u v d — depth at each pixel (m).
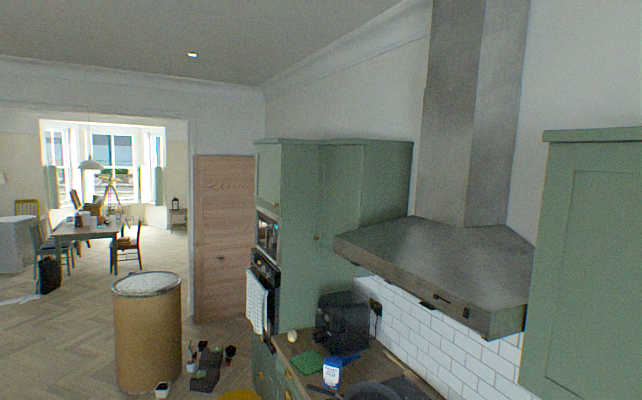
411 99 1.865
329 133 2.746
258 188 2.555
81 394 2.839
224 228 4.032
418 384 1.782
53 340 3.600
